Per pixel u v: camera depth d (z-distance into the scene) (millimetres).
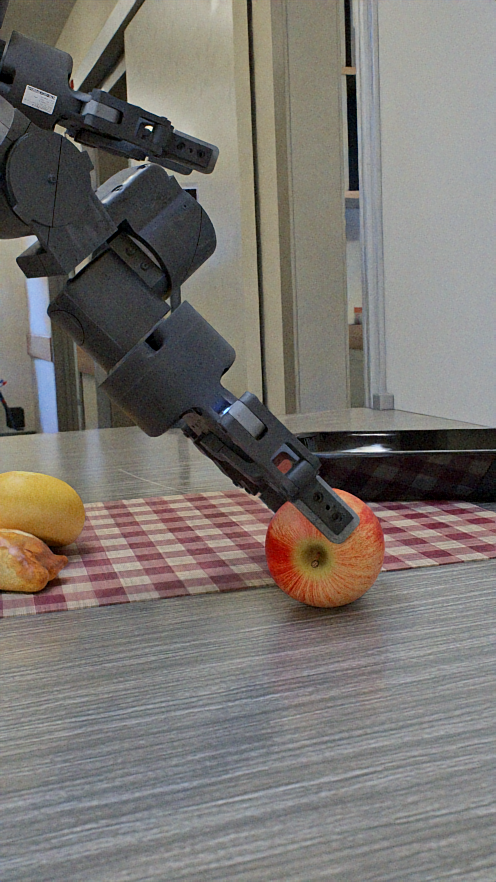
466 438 985
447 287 1462
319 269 2234
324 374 2268
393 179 1597
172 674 493
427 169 1490
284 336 2288
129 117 670
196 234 578
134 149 708
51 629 572
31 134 501
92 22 4287
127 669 503
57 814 360
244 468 550
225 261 2517
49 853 334
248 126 2351
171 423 550
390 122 1590
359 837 336
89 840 341
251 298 2405
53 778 388
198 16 2565
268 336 2430
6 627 579
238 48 2321
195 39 2608
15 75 669
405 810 352
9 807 366
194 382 542
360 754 397
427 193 1496
